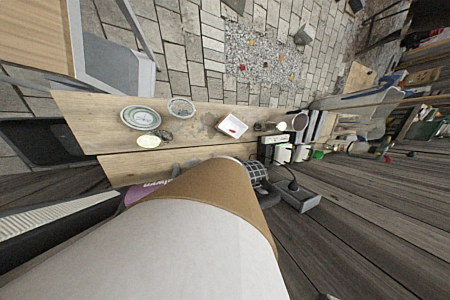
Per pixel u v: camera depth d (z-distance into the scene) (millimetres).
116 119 275
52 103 591
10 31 170
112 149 291
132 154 314
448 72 1840
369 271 179
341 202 338
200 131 375
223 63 881
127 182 332
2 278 175
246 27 862
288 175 527
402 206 319
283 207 321
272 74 1093
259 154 469
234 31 832
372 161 715
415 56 2077
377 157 616
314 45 1210
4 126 472
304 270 181
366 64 1777
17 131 503
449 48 1809
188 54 767
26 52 182
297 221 274
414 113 1114
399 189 403
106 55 466
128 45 637
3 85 514
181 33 715
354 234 239
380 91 931
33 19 175
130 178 332
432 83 1970
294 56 1133
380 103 875
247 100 1084
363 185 432
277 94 1216
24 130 523
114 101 263
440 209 307
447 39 1849
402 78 2035
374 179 478
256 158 539
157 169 357
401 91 1099
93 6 546
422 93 1572
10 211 162
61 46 194
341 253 204
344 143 699
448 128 1320
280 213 299
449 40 1837
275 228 255
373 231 245
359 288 160
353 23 1353
